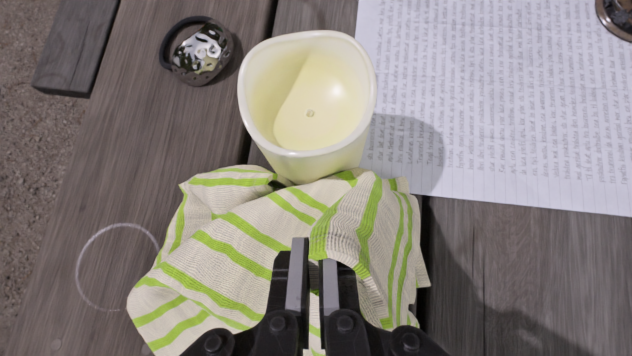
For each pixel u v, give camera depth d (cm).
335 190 21.4
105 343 25.6
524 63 29.5
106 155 29.4
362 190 18.1
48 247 27.6
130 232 27.6
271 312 10.8
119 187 28.6
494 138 28.0
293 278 12.1
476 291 25.2
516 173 27.1
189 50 28.2
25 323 26.2
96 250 27.4
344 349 9.7
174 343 23.6
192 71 29.1
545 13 30.6
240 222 22.1
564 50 29.6
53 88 67.3
